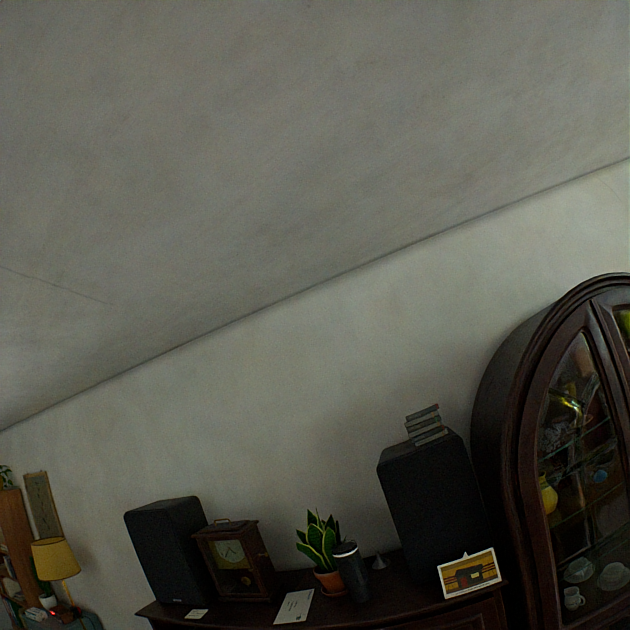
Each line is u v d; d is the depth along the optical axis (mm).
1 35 184
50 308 828
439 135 701
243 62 410
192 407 1441
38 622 1030
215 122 511
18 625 1202
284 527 1181
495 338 1111
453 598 561
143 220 681
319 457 1217
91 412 1654
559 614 445
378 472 836
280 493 1225
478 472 936
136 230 702
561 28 360
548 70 491
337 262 1241
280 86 478
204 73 407
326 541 870
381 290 1299
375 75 496
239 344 1439
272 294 1327
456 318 1179
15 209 466
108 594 1338
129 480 1465
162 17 288
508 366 810
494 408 803
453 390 1121
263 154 629
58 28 228
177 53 354
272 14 338
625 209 976
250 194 737
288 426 1286
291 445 1263
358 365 1259
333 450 1208
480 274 1183
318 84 493
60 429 1730
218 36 350
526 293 1102
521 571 544
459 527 716
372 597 721
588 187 1069
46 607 1228
